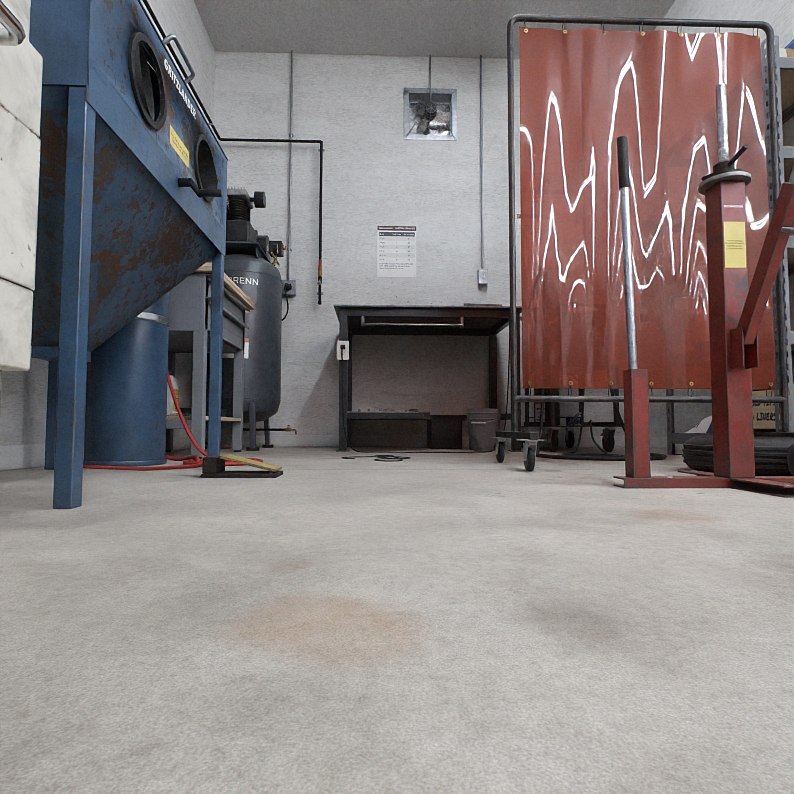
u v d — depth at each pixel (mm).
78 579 518
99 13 1038
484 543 682
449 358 3999
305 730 262
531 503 1040
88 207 1006
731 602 455
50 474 1634
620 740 254
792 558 608
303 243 4012
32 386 1922
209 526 793
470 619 413
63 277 977
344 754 243
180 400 3381
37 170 812
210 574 536
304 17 3735
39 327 1334
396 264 4023
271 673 322
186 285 2411
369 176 4058
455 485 1356
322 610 432
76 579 518
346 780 225
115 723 267
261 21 3773
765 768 233
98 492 1195
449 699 292
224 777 226
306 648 358
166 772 230
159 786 221
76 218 984
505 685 308
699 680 314
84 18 1003
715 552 636
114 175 1195
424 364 3990
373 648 359
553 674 322
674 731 262
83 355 991
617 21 2089
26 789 219
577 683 310
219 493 1183
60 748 247
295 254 4005
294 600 457
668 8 3647
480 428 3344
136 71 1179
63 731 260
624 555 620
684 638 377
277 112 4063
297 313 3980
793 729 264
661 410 3729
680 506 1006
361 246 4025
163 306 2092
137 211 1339
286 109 4067
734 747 249
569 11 3675
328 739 254
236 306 2958
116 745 249
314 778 226
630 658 344
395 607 440
